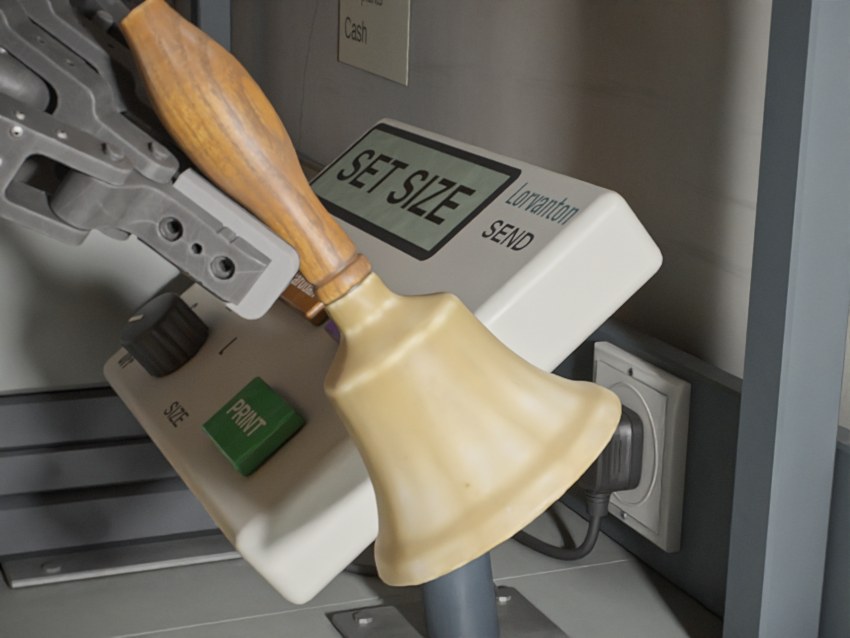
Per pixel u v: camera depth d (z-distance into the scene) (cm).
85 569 73.6
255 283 40.4
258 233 39.9
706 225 77.8
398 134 68.9
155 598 71.8
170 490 76.3
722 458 71.0
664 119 80.6
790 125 58.7
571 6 88.9
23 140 35.8
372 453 41.4
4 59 37.9
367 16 118.4
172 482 76.6
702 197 77.9
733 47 74.4
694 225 78.8
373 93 119.0
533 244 53.2
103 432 74.0
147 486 76.0
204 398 59.6
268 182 39.9
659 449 74.3
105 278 72.3
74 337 72.3
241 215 39.9
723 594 71.8
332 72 127.2
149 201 39.0
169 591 72.6
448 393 40.4
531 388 41.6
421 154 65.4
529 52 94.2
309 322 59.2
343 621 69.1
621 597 74.4
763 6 71.9
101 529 75.2
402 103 113.7
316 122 131.9
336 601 72.4
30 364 71.7
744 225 74.7
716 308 77.6
